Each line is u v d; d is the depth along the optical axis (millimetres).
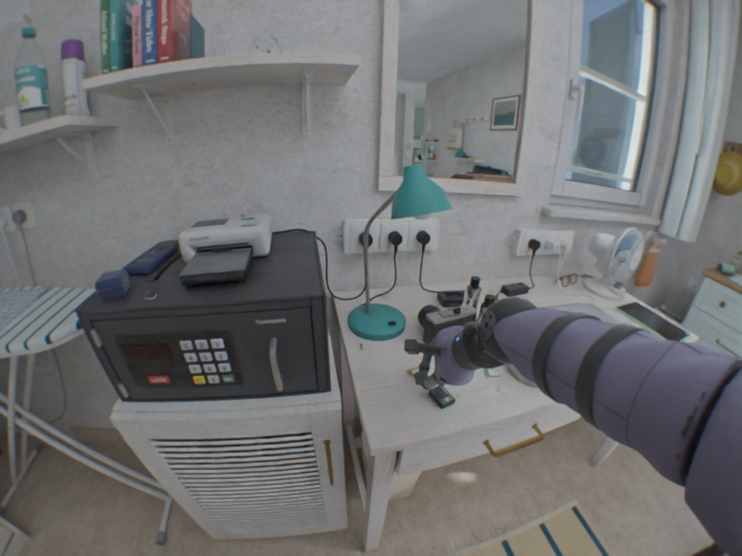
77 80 425
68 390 854
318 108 668
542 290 940
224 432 475
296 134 686
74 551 565
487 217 903
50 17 375
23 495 654
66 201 599
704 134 784
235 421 467
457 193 846
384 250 842
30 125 360
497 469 1049
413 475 857
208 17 505
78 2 386
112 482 851
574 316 198
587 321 184
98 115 535
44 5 353
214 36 531
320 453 554
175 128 608
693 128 817
